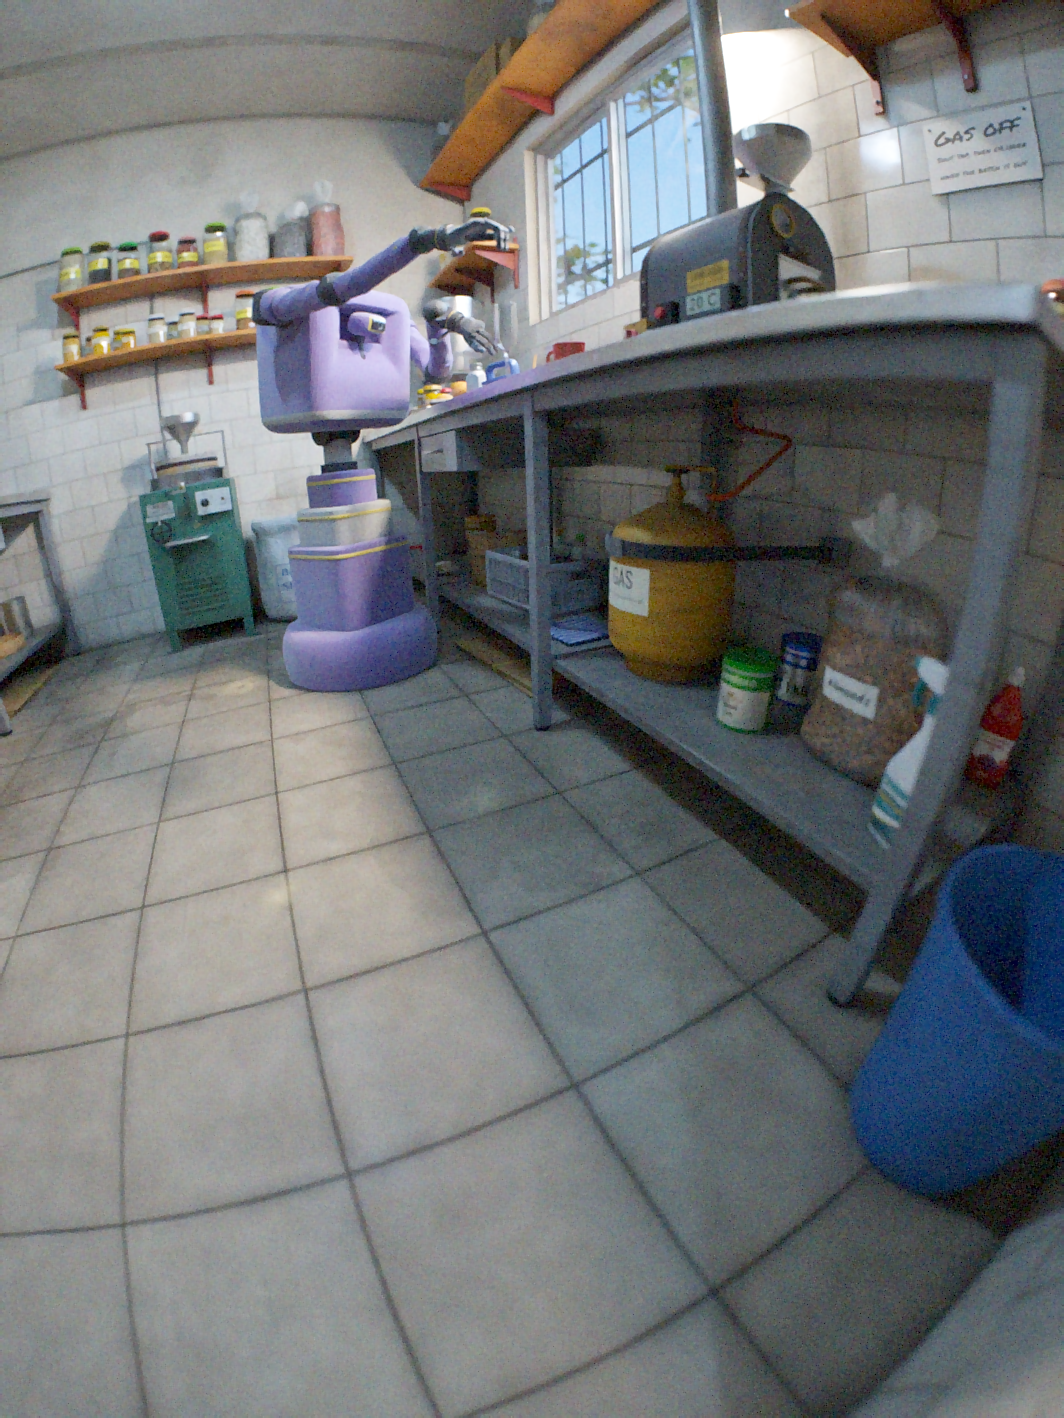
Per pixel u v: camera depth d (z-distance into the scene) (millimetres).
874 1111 462
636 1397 278
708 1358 304
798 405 1111
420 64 1448
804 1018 663
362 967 785
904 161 610
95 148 1326
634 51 982
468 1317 360
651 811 1131
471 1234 443
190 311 1861
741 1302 352
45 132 1082
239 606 2316
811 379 519
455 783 1251
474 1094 602
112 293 1698
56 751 1429
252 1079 598
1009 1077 297
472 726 1502
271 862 1003
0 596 2093
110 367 1927
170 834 1073
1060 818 763
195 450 2326
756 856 983
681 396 1151
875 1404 202
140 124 1347
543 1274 403
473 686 1750
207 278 1887
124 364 1955
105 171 1424
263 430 2442
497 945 828
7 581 2087
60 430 1947
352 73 1439
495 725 1505
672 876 952
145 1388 226
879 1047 493
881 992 678
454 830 1095
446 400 1457
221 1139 515
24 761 1377
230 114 1527
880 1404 197
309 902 909
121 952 768
